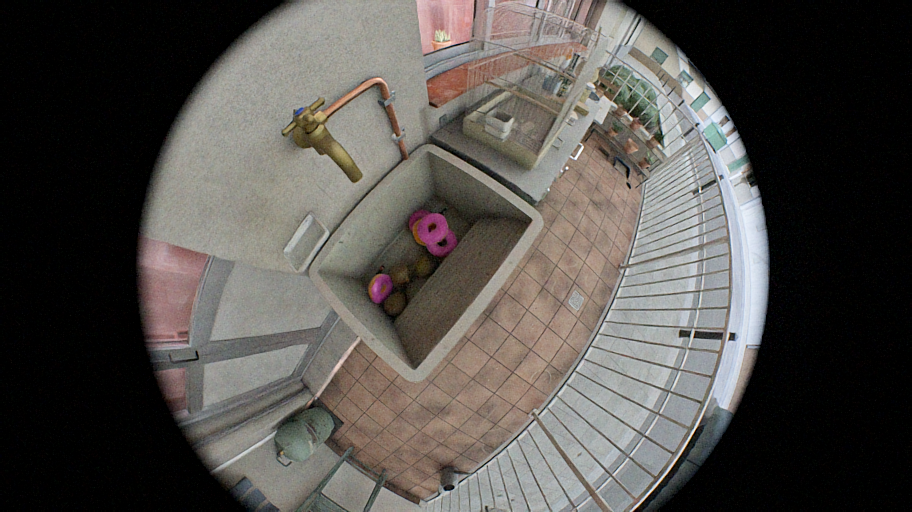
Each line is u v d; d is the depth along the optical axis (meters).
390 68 0.215
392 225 0.604
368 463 0.975
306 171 0.256
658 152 1.010
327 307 1.024
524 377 1.123
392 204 0.522
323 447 0.887
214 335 0.311
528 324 1.188
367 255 0.590
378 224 0.531
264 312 0.545
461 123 0.484
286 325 0.726
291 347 0.853
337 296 0.401
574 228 1.305
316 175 0.282
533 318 1.195
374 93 0.242
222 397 0.362
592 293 1.215
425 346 0.408
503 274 0.402
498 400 1.097
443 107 0.415
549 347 1.156
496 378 1.128
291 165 0.220
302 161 0.234
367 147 0.340
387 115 0.311
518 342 1.169
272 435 0.629
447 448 1.024
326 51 0.114
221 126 0.074
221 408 0.340
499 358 1.153
